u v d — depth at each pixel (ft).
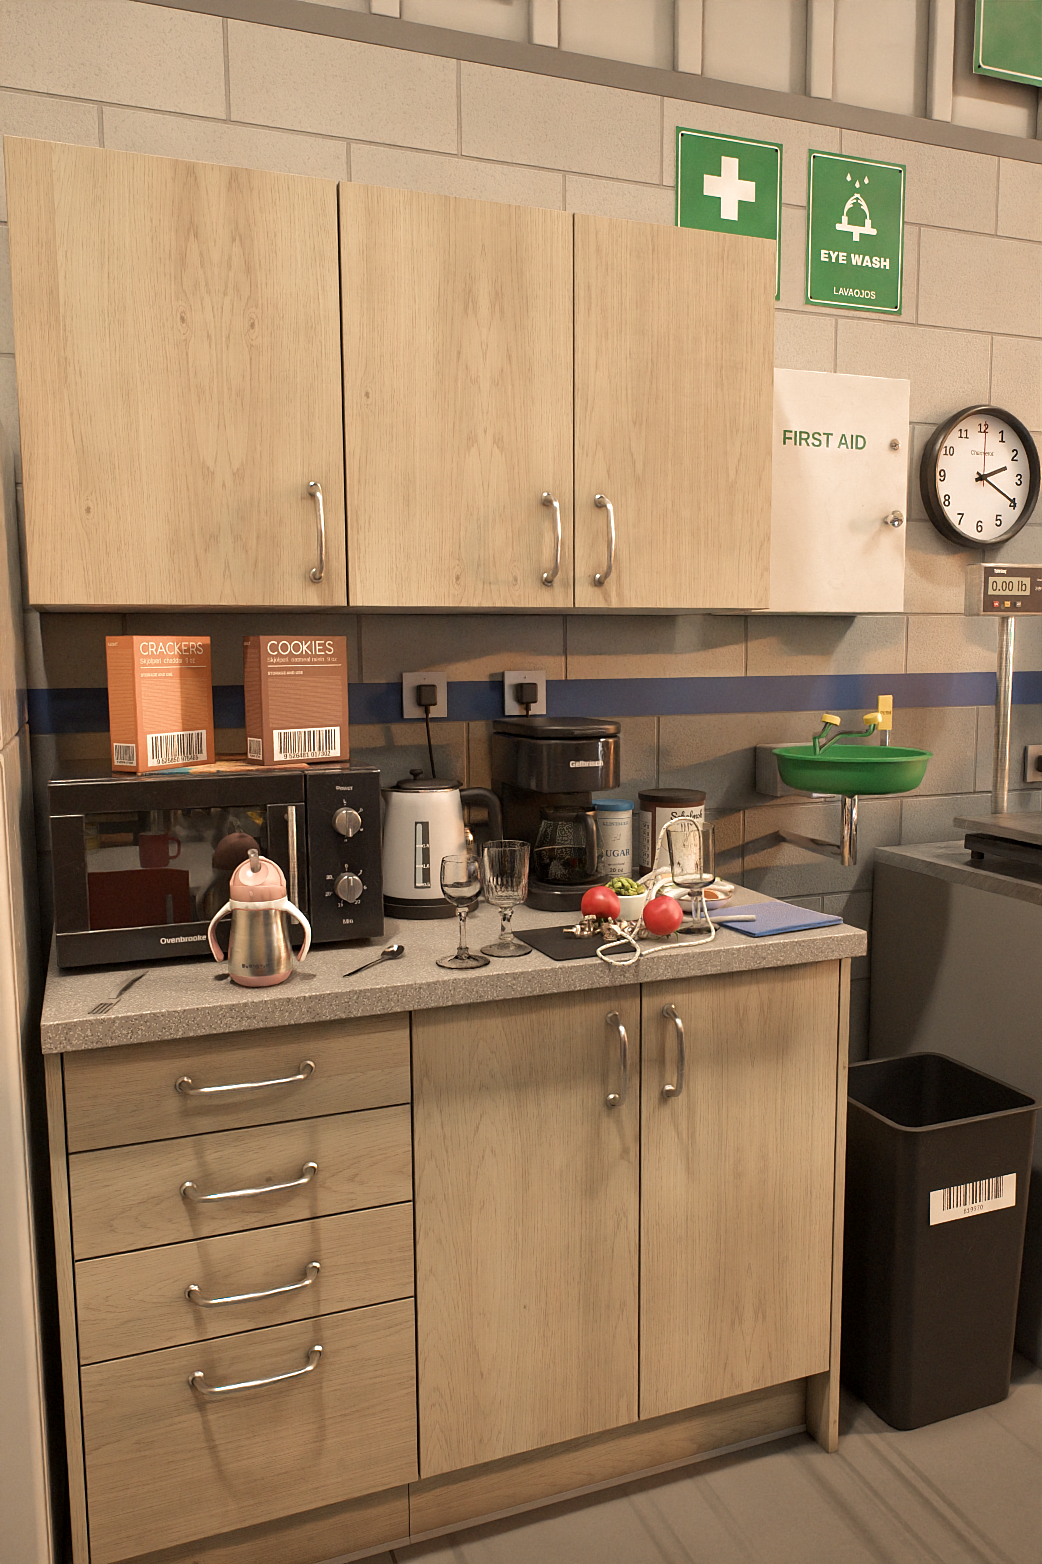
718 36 7.358
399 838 6.261
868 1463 6.260
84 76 6.030
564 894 6.345
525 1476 5.917
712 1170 5.866
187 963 5.376
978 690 8.525
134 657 5.309
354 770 5.533
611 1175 5.660
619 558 6.213
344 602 5.716
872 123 7.706
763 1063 5.906
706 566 6.404
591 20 7.054
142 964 5.365
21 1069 4.536
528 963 5.333
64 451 5.198
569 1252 5.623
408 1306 5.351
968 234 8.069
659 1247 5.803
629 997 5.589
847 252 7.735
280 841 5.432
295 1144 5.076
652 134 7.168
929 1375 6.507
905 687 8.290
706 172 7.315
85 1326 4.838
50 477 5.189
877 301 7.858
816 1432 6.434
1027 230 8.241
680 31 7.178
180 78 6.192
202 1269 4.989
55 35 5.963
